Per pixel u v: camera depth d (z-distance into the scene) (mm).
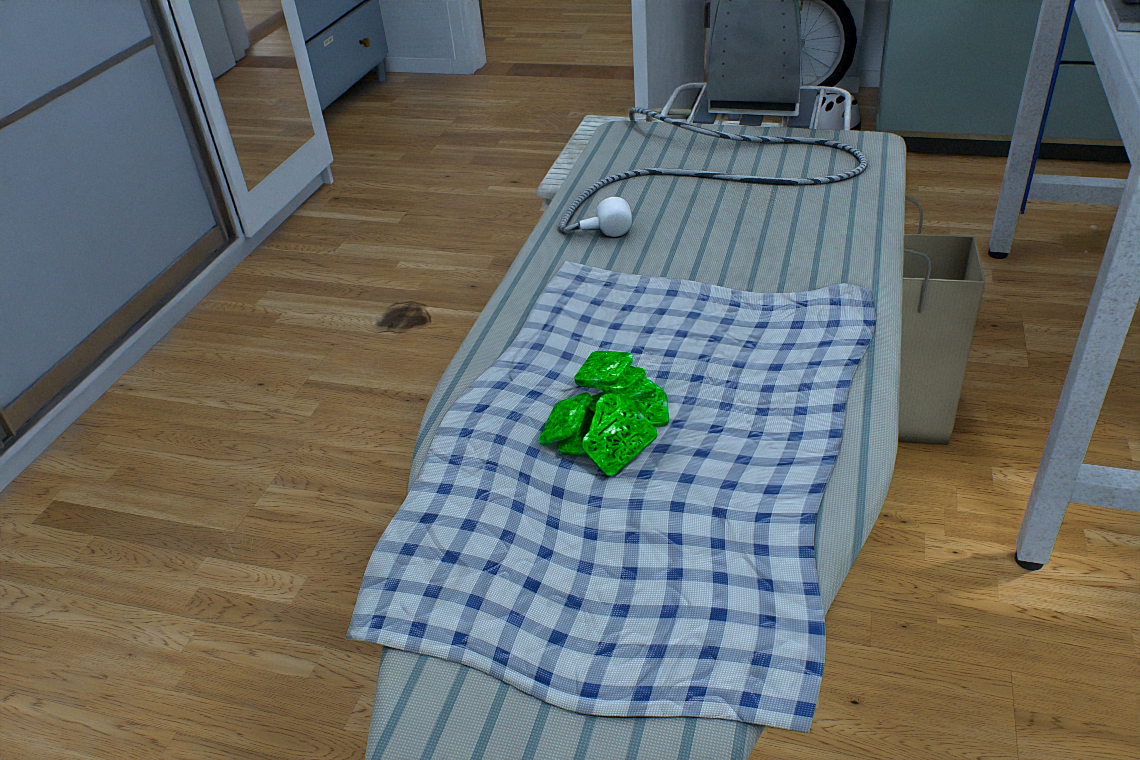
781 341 816
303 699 1592
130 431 2196
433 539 662
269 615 1738
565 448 714
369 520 1912
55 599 1807
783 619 588
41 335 2116
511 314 882
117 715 1593
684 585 616
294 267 2742
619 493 686
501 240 2779
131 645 1707
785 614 591
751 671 560
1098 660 1541
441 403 785
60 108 2096
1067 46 2673
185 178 2513
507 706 556
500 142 3331
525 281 926
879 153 1091
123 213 2313
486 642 591
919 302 1766
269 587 1791
